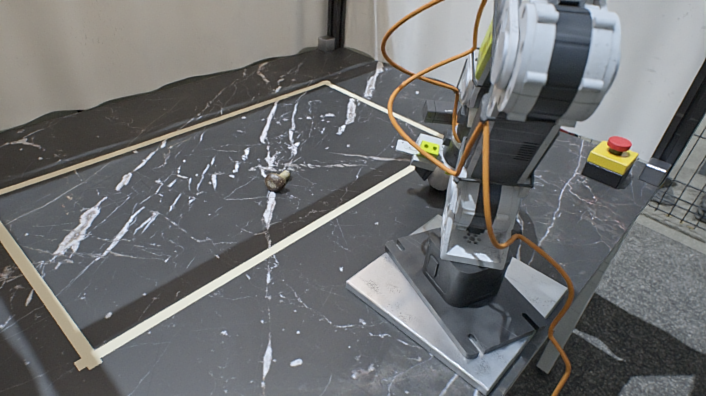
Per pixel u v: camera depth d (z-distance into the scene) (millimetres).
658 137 953
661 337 1503
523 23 342
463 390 530
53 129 934
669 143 907
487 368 539
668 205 2103
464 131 671
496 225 542
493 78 373
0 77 879
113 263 652
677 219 2026
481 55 513
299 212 771
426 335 571
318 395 513
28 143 886
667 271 1757
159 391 506
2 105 900
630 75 957
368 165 903
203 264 662
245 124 1004
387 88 1212
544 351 1316
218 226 730
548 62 326
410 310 601
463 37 1178
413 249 680
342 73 1276
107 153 877
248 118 1028
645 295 1648
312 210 778
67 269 638
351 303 621
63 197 763
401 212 789
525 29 331
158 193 788
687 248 1874
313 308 610
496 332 569
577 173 929
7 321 566
